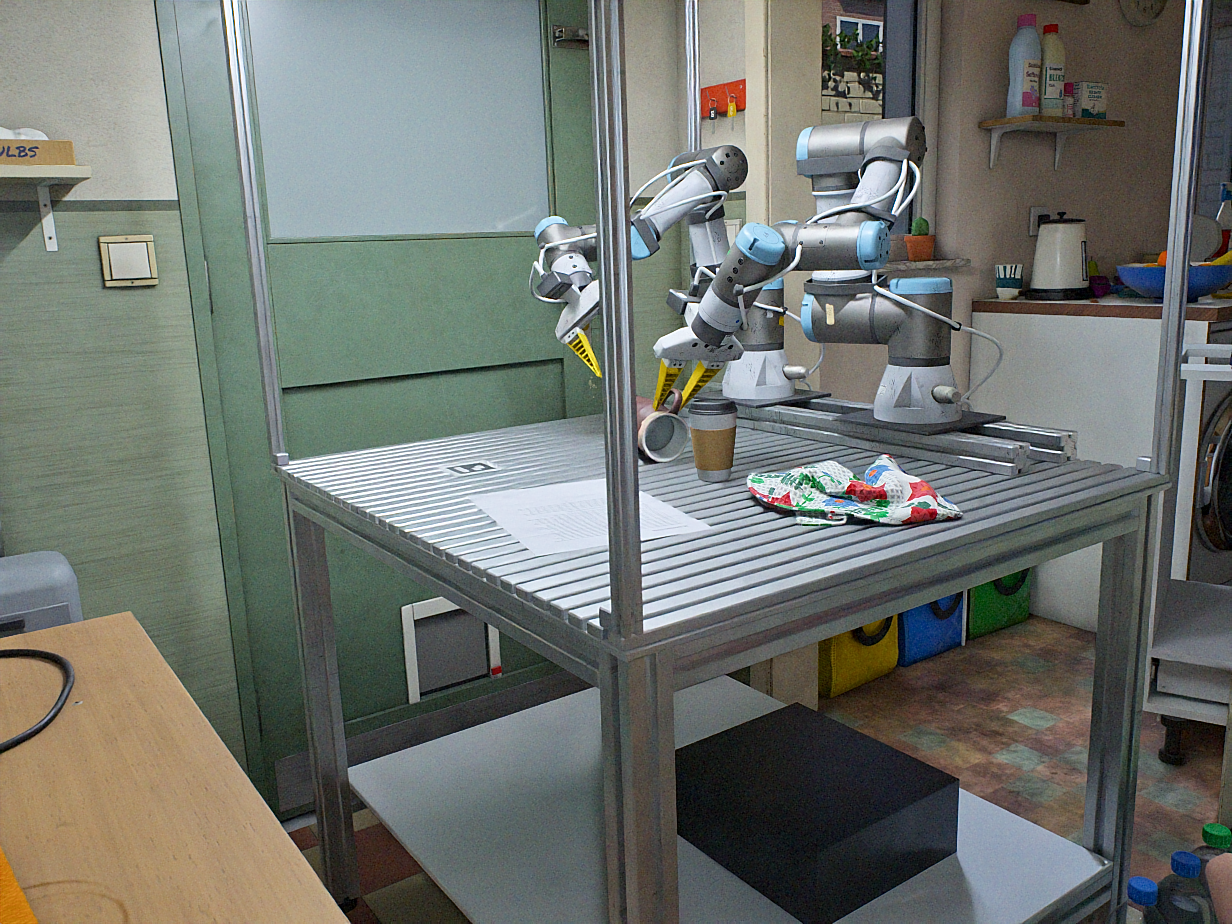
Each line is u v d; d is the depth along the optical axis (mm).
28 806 423
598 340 2267
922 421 1478
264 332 1554
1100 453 2727
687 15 1925
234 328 1816
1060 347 2776
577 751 1778
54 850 391
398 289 1981
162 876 372
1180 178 1250
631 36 2183
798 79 2077
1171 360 1287
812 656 2369
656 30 2217
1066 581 2866
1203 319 2460
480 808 1608
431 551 1141
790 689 2343
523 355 2163
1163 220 3525
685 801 1486
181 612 1825
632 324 791
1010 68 2808
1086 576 2814
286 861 378
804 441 1617
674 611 908
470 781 1691
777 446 1586
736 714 1895
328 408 1949
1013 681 2535
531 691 2305
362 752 2086
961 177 2875
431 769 1734
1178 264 1262
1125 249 3415
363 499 1347
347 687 2059
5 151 1451
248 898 357
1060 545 1214
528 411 2205
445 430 2098
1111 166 3294
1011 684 2518
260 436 1871
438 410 2082
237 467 1855
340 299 1918
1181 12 3393
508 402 2173
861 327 1521
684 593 940
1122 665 1362
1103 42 3166
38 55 1575
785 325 2160
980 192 2933
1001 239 3022
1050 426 2835
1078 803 1988
